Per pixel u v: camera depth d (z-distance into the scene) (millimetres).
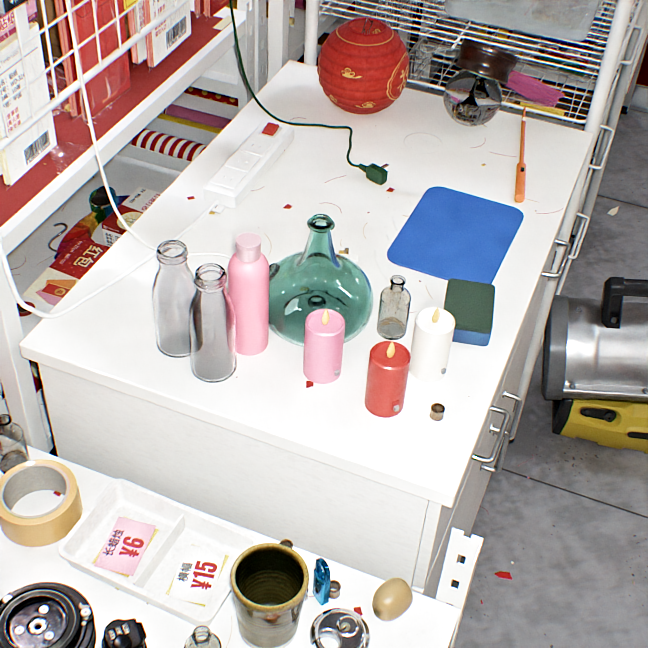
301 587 1024
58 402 1287
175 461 1267
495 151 1621
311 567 1169
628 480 2191
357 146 1611
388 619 1102
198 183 1509
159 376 1198
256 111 1678
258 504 1255
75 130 1456
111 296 1304
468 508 1648
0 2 956
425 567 1204
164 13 1384
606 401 2179
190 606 1120
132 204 1898
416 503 1129
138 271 1345
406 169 1567
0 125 1137
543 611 1932
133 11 1391
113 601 1121
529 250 1424
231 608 1123
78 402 1269
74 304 1276
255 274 1145
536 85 2074
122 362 1213
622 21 1555
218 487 1266
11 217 1290
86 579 1141
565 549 2045
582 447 2258
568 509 2123
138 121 1503
